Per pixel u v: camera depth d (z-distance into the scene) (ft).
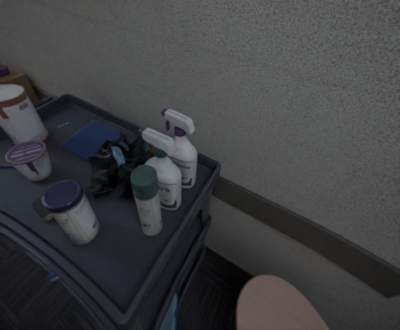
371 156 1.820
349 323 3.213
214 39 1.939
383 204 2.014
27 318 4.060
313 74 1.689
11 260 4.579
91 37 2.754
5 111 2.408
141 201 1.670
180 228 1.955
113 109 3.411
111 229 2.076
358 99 1.636
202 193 2.218
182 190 2.404
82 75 3.329
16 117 2.485
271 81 1.885
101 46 2.751
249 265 3.928
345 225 2.342
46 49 3.438
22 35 3.548
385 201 1.990
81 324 3.925
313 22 1.515
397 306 2.615
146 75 2.624
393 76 1.489
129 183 2.435
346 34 1.469
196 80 2.283
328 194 2.230
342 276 2.800
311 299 3.430
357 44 1.472
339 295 3.026
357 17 1.410
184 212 2.220
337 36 1.494
